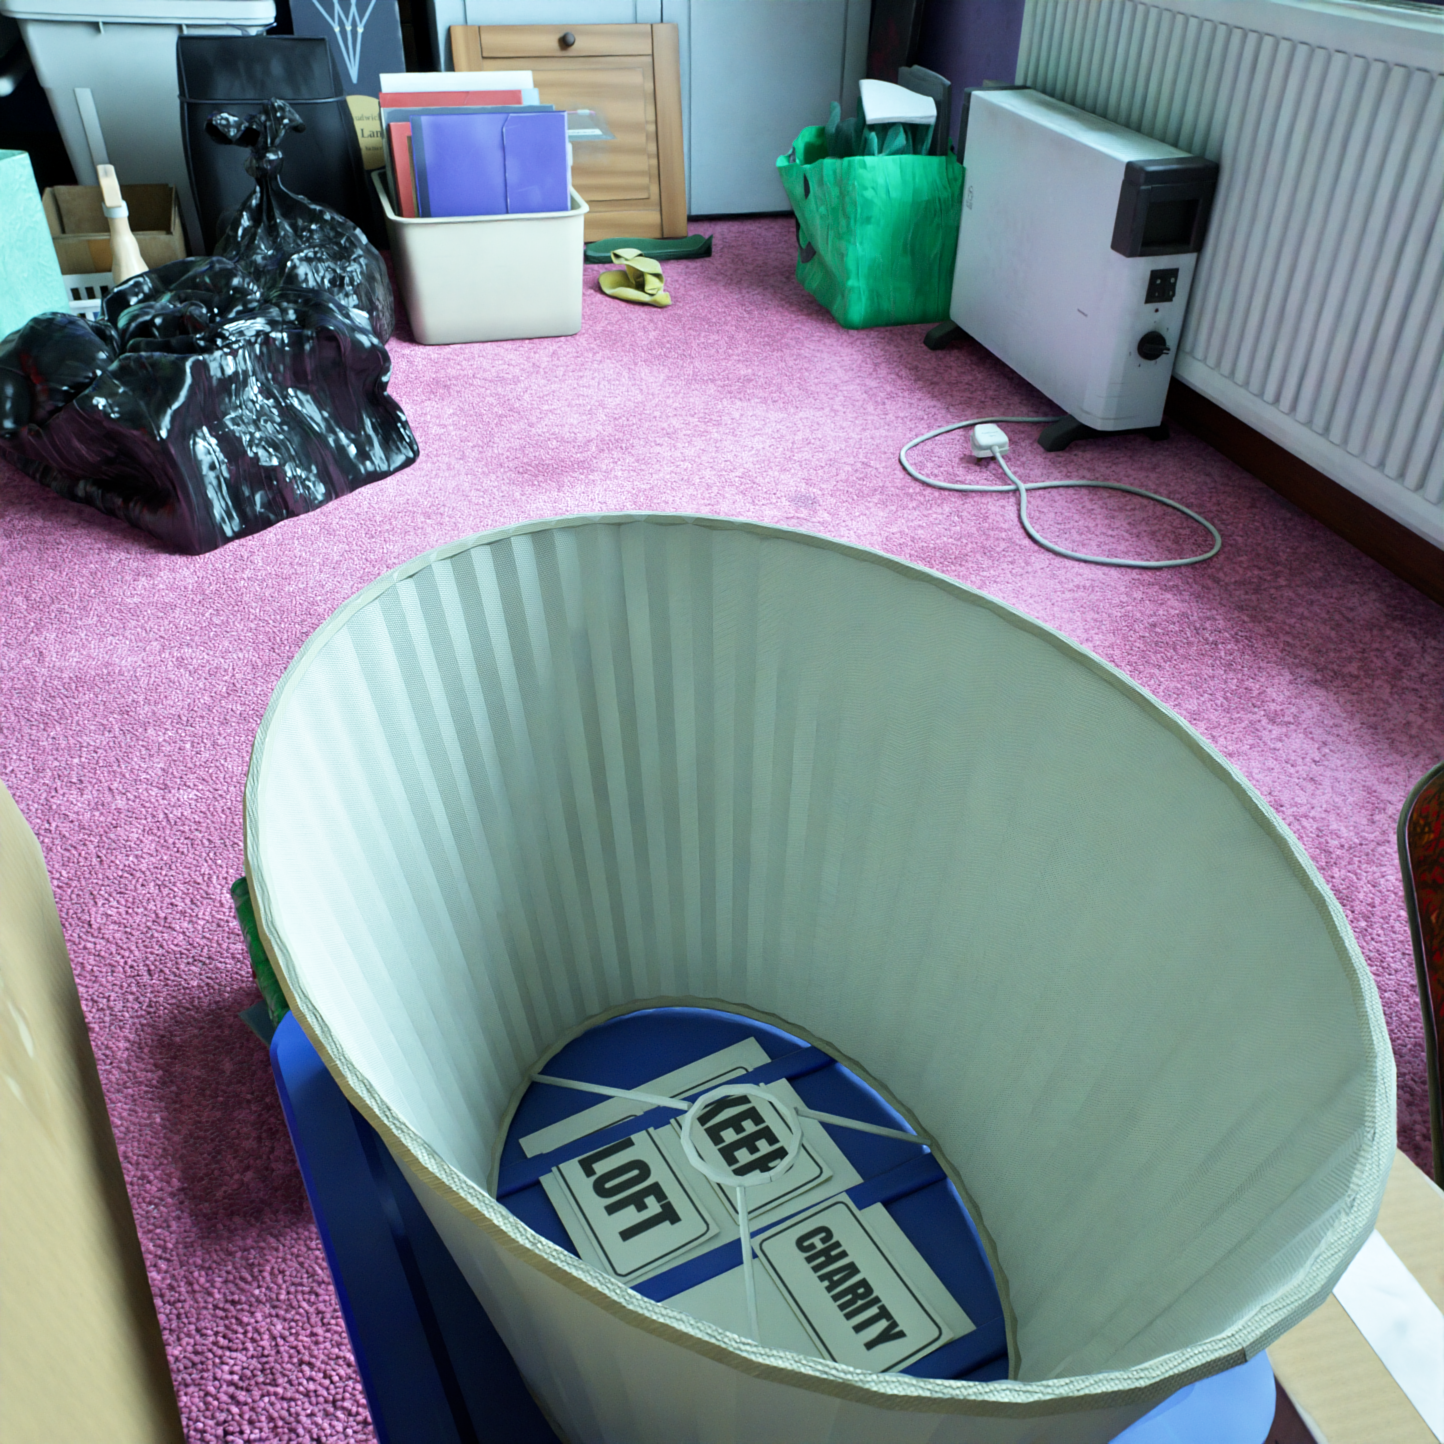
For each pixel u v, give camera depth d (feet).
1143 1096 1.463
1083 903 1.594
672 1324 0.869
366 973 1.530
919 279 7.907
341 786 1.574
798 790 1.925
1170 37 6.040
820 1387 0.844
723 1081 1.955
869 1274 1.708
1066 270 6.383
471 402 6.876
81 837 3.978
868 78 9.336
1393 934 3.746
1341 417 5.249
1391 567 5.488
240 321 5.711
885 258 7.800
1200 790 1.420
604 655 1.905
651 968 2.056
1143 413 6.339
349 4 8.243
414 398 6.896
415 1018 1.662
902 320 7.983
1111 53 6.465
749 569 1.857
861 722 1.838
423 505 5.881
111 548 5.479
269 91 7.525
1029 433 6.671
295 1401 2.615
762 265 8.989
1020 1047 1.701
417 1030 1.665
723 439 6.562
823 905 1.953
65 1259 0.904
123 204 6.981
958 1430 0.910
